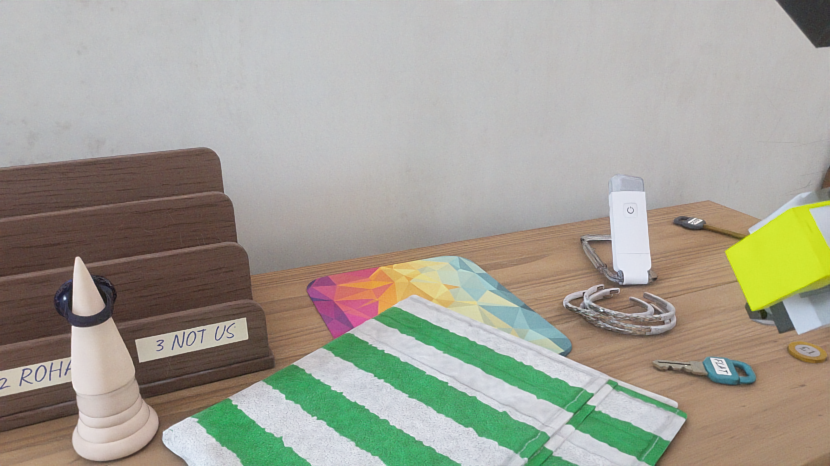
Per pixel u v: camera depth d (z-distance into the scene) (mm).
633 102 655
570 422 333
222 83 487
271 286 499
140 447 317
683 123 694
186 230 421
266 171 525
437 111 569
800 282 175
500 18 561
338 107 531
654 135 683
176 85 474
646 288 497
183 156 444
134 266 373
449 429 325
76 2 429
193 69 475
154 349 352
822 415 346
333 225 567
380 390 356
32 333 361
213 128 496
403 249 606
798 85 747
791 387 371
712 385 374
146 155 433
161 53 462
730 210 674
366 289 492
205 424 325
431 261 543
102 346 299
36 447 321
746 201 782
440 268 529
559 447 317
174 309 393
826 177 820
